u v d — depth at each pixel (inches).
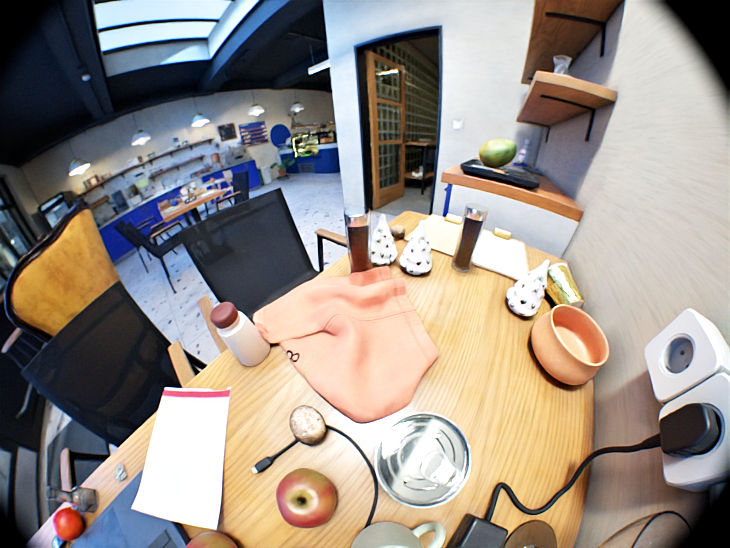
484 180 20.50
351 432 8.10
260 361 11.09
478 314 12.75
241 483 5.96
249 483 6.02
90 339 11.02
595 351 7.37
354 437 7.90
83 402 9.15
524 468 5.29
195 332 48.70
